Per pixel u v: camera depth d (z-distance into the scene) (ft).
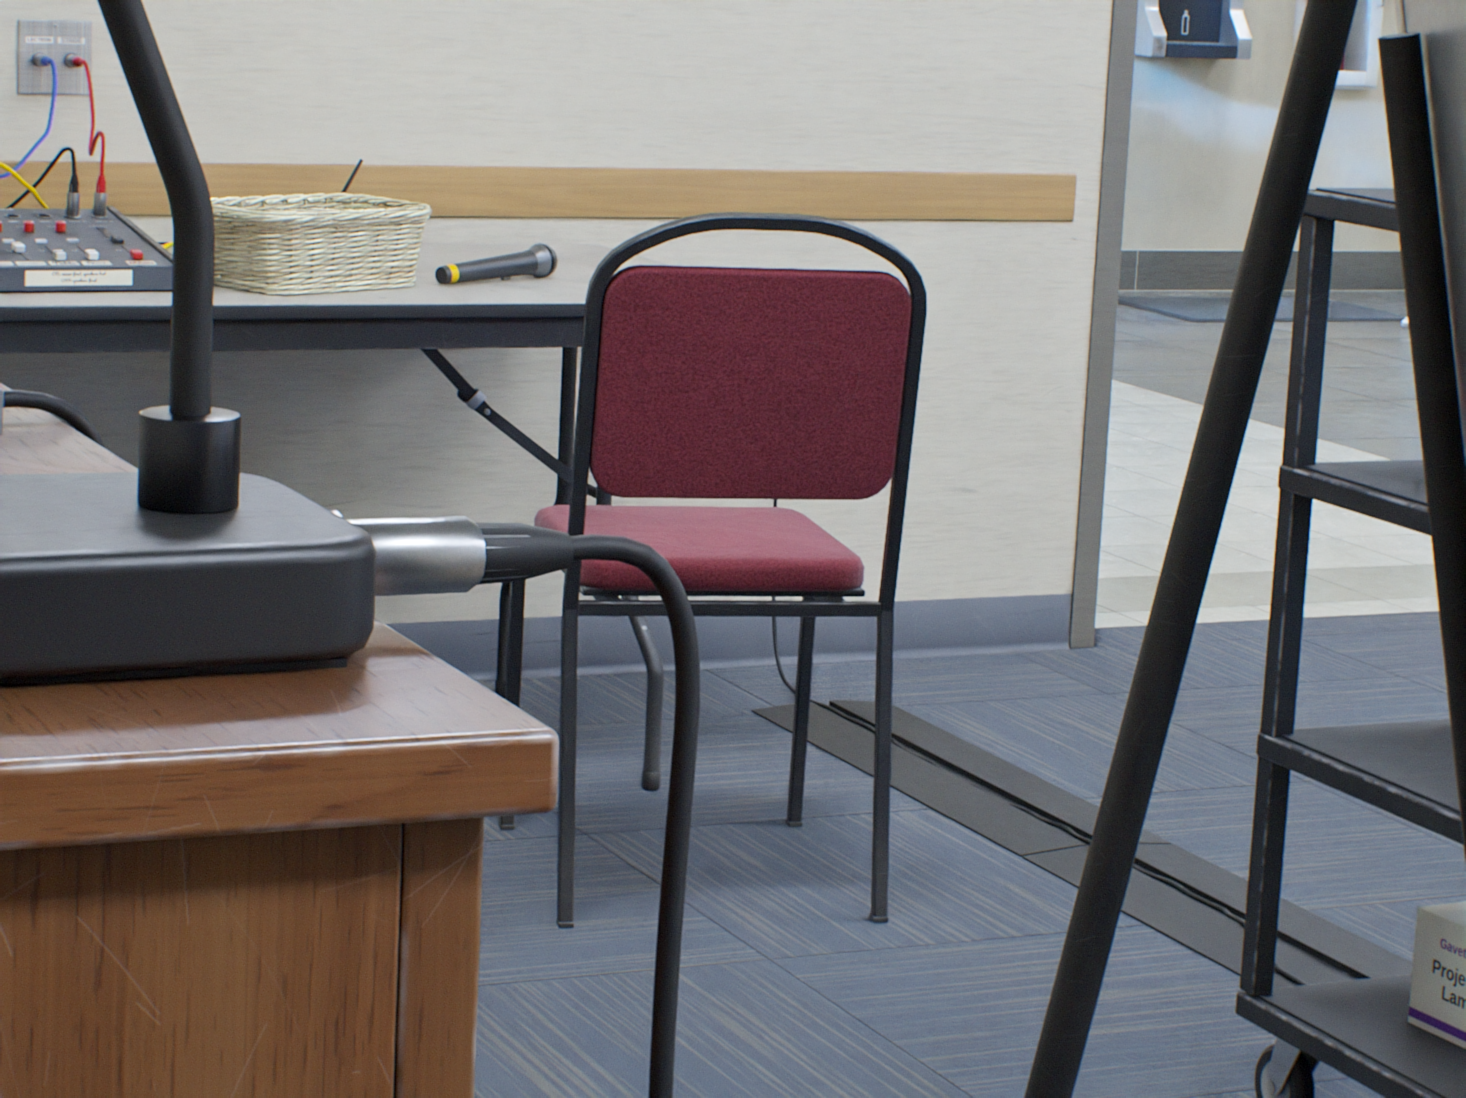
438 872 2.514
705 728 18.690
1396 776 12.129
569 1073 13.216
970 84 20.142
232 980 2.464
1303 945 15.228
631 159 19.354
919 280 14.752
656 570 2.897
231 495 2.710
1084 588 21.080
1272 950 12.827
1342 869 16.566
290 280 16.177
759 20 19.517
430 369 19.095
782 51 19.611
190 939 2.445
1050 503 20.895
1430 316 6.898
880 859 15.328
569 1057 13.395
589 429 14.683
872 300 14.729
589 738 18.347
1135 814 6.037
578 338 16.565
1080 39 20.386
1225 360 5.907
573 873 15.029
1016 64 20.242
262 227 16.070
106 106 18.077
